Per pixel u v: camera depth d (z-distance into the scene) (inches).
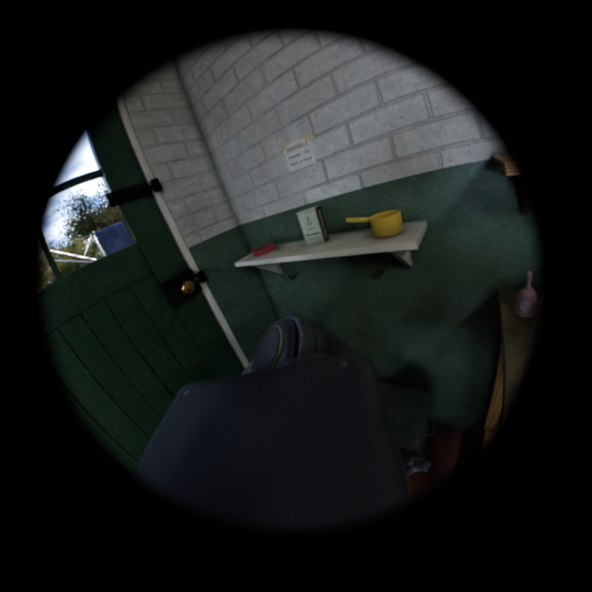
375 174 25.36
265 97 27.78
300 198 32.94
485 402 30.62
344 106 23.32
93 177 26.19
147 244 31.79
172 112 33.13
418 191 23.59
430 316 30.02
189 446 5.44
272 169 33.16
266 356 10.46
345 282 35.81
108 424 26.59
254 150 33.22
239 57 26.34
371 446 4.14
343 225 31.10
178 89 33.44
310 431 4.90
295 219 35.37
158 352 32.75
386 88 20.08
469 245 23.04
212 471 4.63
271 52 23.92
